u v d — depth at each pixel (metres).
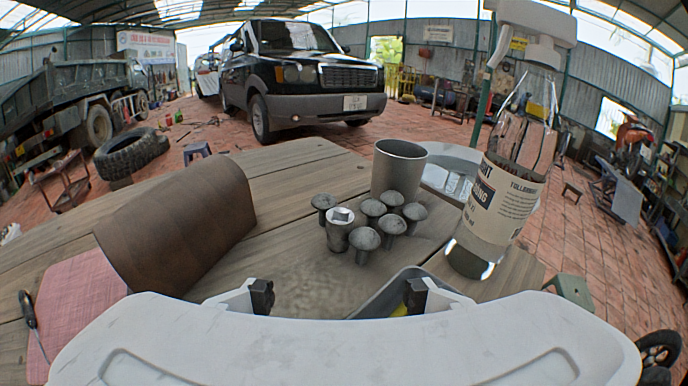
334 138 2.891
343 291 0.197
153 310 0.058
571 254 1.060
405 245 0.253
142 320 0.051
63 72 1.173
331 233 0.223
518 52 4.045
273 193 0.339
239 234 0.240
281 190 0.348
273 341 0.057
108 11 2.683
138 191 0.321
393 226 0.217
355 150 2.543
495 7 0.103
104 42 3.656
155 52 7.163
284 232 0.264
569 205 1.695
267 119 2.274
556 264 1.008
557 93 3.562
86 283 0.135
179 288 0.162
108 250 0.102
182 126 3.665
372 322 0.068
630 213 0.998
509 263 0.218
